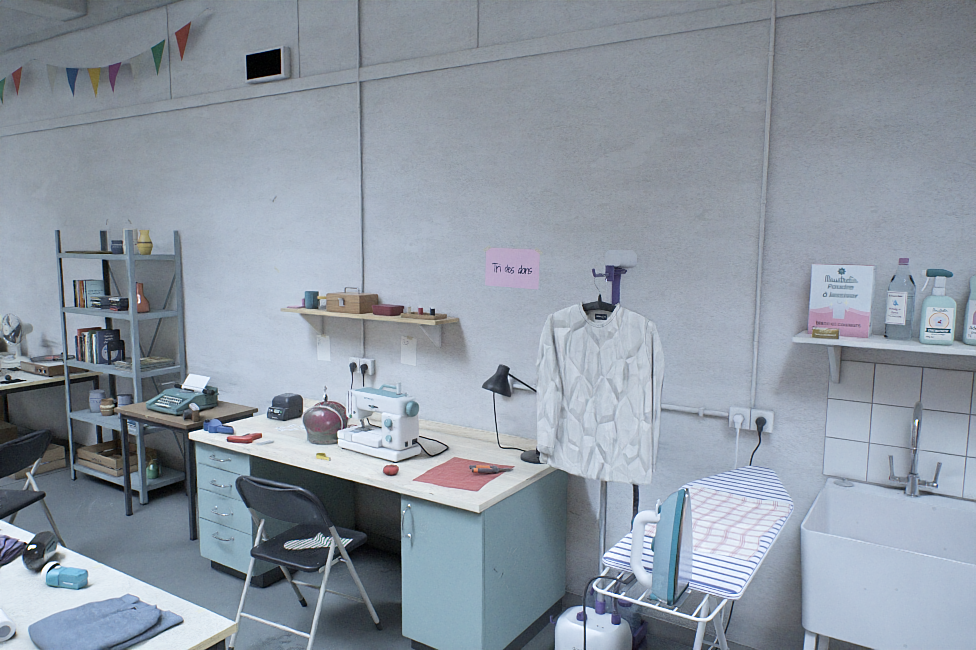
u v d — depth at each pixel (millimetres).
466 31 3449
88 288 5018
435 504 2879
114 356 5061
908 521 2517
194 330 4867
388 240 3849
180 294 4854
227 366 4711
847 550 2192
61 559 2285
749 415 2863
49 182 5710
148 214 5022
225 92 4427
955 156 2438
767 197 2780
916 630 2122
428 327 3619
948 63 2423
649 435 2628
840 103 2611
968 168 2422
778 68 2712
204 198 4665
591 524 3348
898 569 2122
